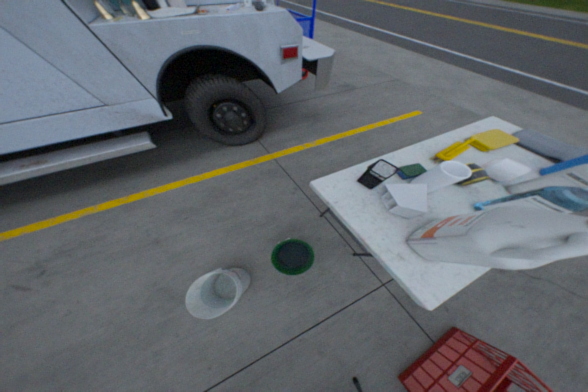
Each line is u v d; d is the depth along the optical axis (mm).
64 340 836
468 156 620
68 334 848
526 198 379
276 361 805
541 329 888
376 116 1982
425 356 808
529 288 995
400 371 792
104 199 1293
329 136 1761
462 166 434
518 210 277
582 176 395
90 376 768
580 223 206
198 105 1111
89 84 807
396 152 627
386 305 937
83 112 895
